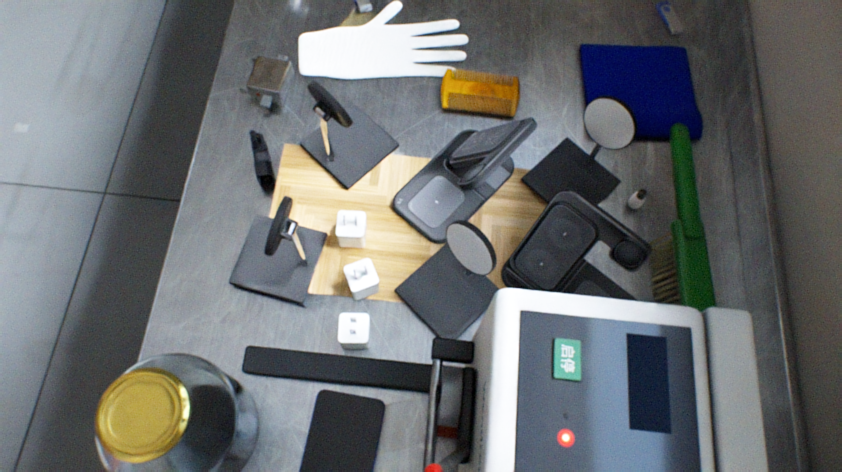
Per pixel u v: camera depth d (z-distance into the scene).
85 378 1.444
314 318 0.699
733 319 0.470
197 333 0.688
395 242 0.735
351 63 0.826
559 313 0.467
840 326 0.580
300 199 0.753
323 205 0.751
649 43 0.862
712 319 0.470
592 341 0.457
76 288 1.524
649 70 0.831
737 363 0.457
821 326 0.607
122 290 1.526
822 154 0.633
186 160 1.667
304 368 0.664
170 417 0.478
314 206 0.750
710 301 0.658
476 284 0.707
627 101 0.811
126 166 1.655
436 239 0.727
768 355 0.668
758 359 0.686
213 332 0.689
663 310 0.472
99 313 1.503
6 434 1.392
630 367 0.451
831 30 0.639
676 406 0.442
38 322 1.490
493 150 0.671
